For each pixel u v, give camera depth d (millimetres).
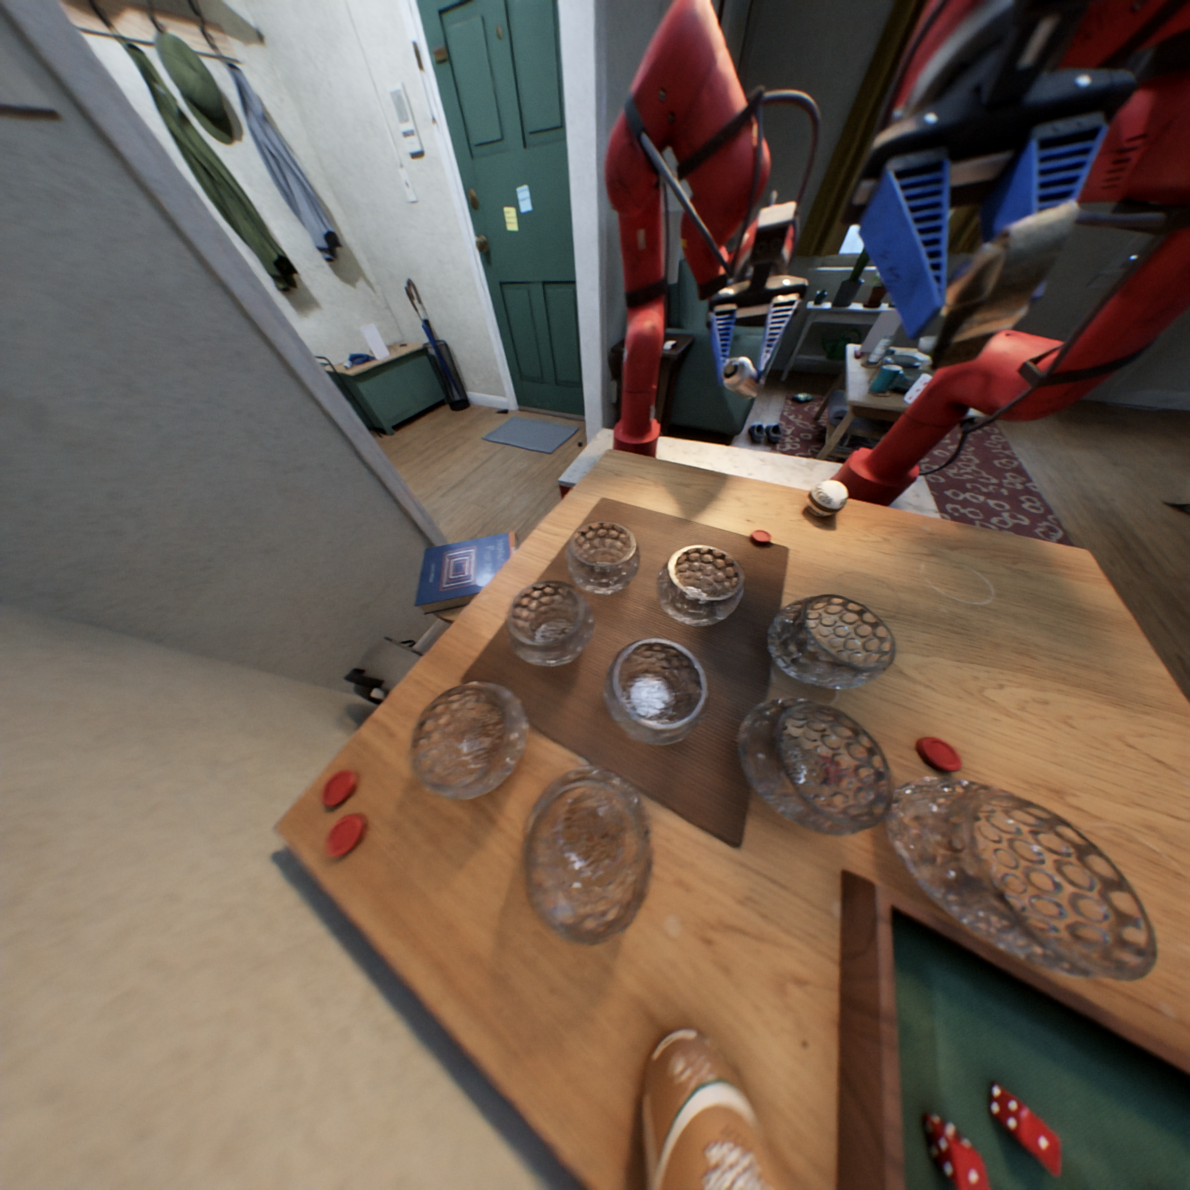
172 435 437
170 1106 122
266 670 664
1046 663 288
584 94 868
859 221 206
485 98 1231
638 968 188
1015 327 1979
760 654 308
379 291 2166
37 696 270
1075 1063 156
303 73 1417
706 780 244
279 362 507
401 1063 176
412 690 309
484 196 1485
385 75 1301
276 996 173
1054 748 245
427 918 207
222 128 1382
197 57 1228
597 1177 147
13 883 155
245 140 1455
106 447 393
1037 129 162
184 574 500
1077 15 140
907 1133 148
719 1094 134
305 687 717
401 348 2247
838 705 276
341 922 235
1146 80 215
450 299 1989
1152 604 1084
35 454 353
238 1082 137
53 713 263
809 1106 156
